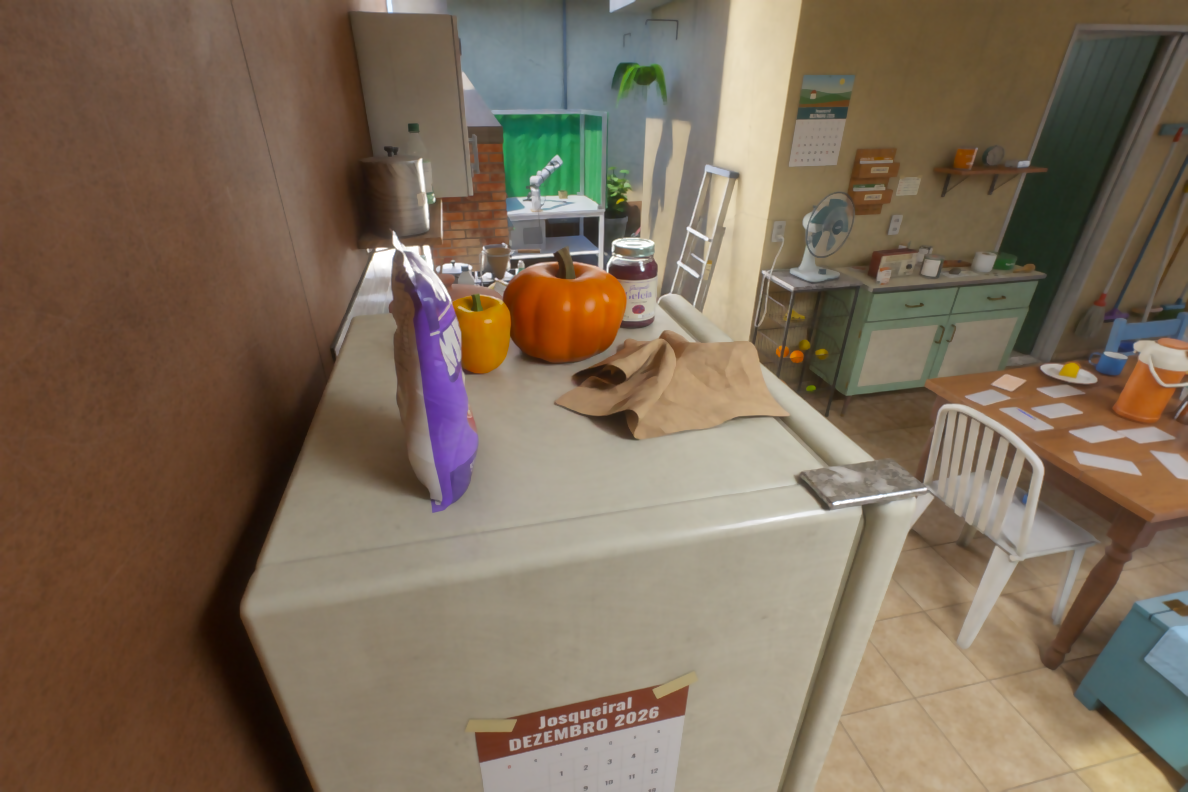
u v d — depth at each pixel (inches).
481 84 247.39
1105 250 151.21
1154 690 65.38
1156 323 101.37
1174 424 77.97
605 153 223.96
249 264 25.18
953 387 87.65
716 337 32.24
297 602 15.68
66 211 13.73
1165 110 134.91
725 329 151.07
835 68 113.19
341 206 47.29
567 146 254.75
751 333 138.59
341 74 54.40
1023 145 130.85
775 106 117.76
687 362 26.01
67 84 14.30
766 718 24.16
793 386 149.03
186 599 17.16
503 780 21.89
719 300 152.78
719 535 18.18
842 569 20.48
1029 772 66.44
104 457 14.12
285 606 15.62
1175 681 62.94
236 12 27.16
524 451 21.89
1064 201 154.96
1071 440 74.40
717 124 143.50
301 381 30.95
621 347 30.80
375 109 68.13
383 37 65.00
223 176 23.39
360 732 18.71
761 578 19.62
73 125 14.35
